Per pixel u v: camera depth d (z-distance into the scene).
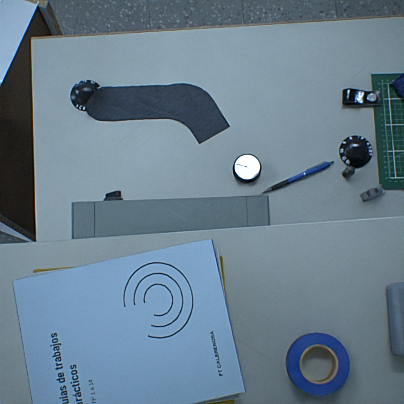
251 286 0.787
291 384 0.767
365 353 0.775
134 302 0.708
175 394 0.691
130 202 1.051
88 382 0.692
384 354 0.775
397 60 1.292
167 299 0.709
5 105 1.470
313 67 1.287
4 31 1.430
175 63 1.284
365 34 1.301
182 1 2.228
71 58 1.283
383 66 1.289
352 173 1.220
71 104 1.266
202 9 2.224
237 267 0.791
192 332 0.703
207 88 1.276
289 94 1.276
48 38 1.291
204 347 0.700
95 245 0.794
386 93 1.276
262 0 2.233
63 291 0.709
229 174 1.244
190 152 1.251
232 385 0.693
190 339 0.701
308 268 0.792
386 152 1.254
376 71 1.287
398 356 0.774
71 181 1.238
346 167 1.223
